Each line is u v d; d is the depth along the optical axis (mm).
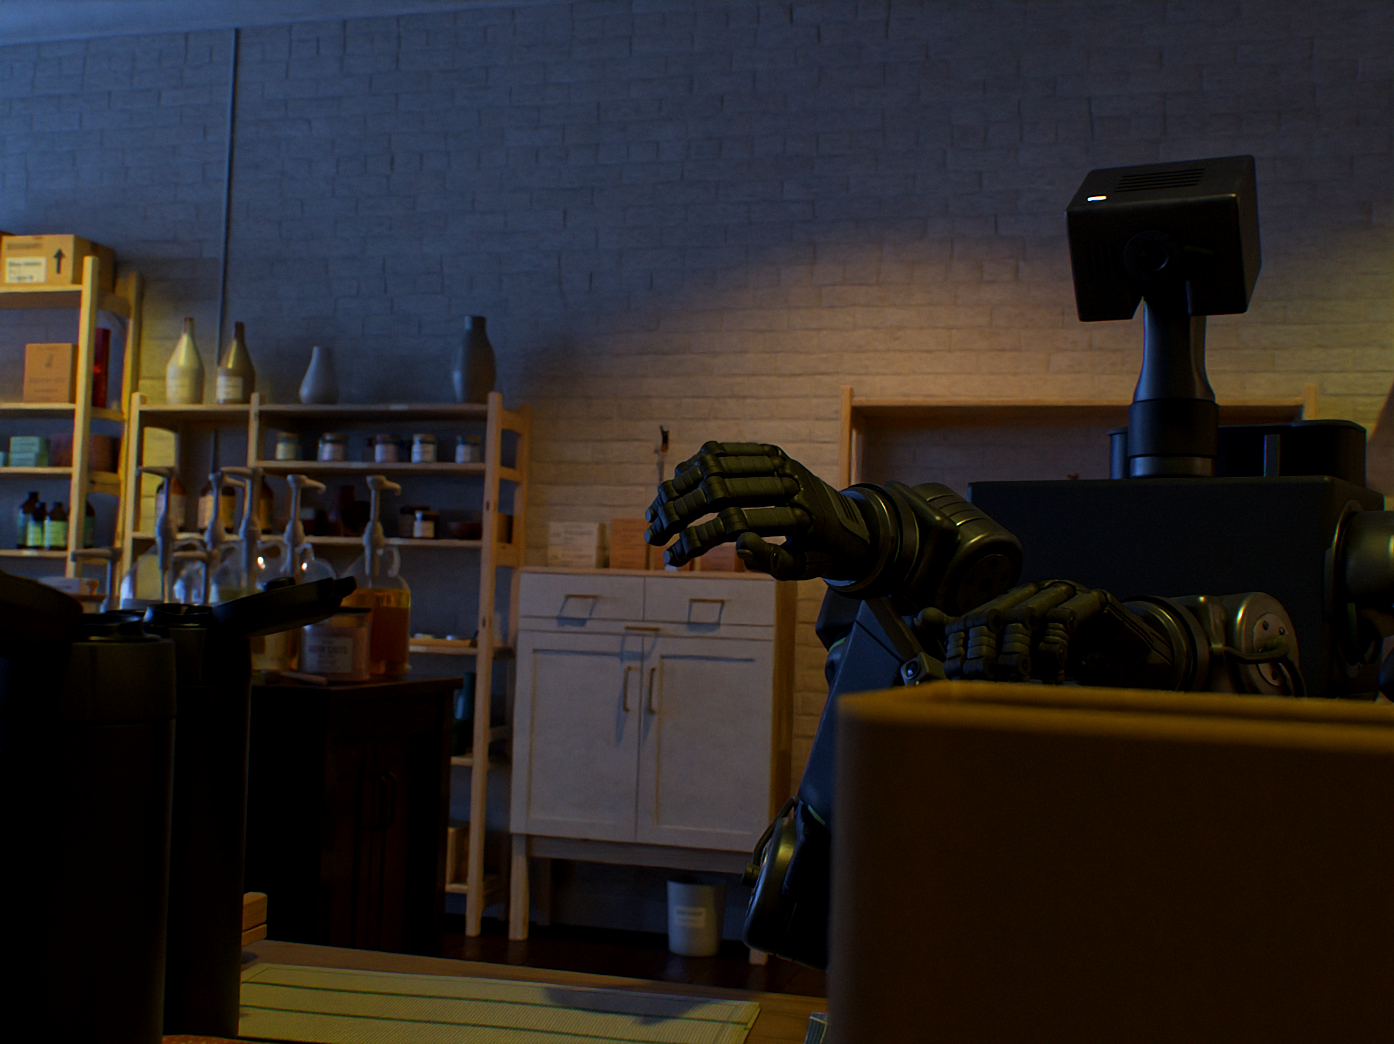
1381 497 1172
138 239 5775
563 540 5092
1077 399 4518
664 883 5087
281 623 739
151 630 580
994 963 272
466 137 5437
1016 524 1177
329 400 5312
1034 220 4889
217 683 756
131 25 5798
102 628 533
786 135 5126
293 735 2905
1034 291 4876
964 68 4978
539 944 4845
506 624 5289
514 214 5371
